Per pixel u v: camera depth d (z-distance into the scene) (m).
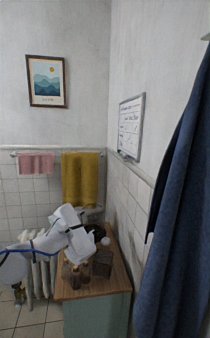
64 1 0.963
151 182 0.502
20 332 1.174
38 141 1.160
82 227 0.638
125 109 0.743
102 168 1.290
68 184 1.183
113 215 1.077
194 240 0.293
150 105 0.515
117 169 0.945
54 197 1.297
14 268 0.427
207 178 0.254
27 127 1.123
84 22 1.006
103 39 1.047
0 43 0.972
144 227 0.582
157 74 0.467
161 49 0.443
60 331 1.185
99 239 0.923
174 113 0.392
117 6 0.868
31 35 0.984
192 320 0.322
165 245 0.288
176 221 0.298
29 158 1.099
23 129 1.123
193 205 0.281
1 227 1.299
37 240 0.517
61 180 1.181
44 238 0.528
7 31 0.961
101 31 1.033
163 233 0.285
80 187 1.218
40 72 1.037
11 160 1.168
